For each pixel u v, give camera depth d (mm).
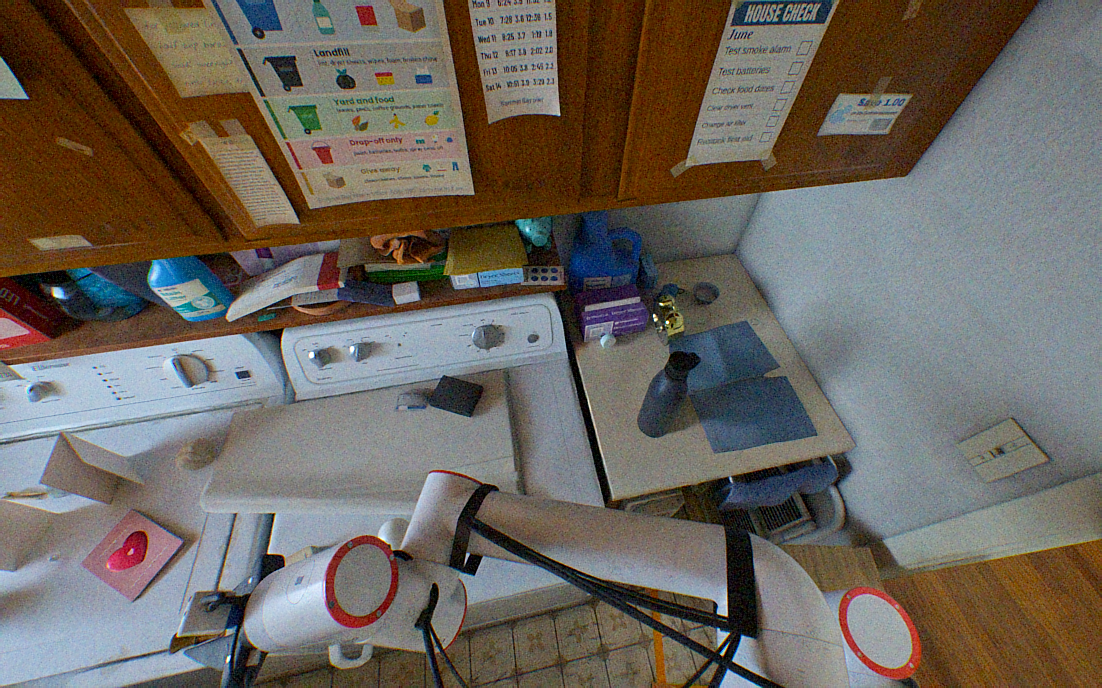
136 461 926
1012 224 632
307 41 422
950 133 697
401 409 989
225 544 835
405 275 938
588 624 1519
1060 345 598
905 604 1580
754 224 1256
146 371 940
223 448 932
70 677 734
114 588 781
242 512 851
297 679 1408
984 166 656
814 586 423
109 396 950
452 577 494
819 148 661
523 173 590
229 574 804
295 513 872
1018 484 675
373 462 926
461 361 1067
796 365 1123
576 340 1154
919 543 851
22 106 418
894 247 825
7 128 430
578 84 516
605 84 536
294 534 849
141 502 875
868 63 565
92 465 788
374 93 471
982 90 644
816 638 382
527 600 992
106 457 859
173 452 939
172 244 575
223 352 953
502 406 1012
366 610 400
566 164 593
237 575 804
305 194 539
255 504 852
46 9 382
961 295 717
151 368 939
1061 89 558
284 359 976
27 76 401
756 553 439
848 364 982
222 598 402
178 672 722
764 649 383
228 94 445
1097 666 1483
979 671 1466
